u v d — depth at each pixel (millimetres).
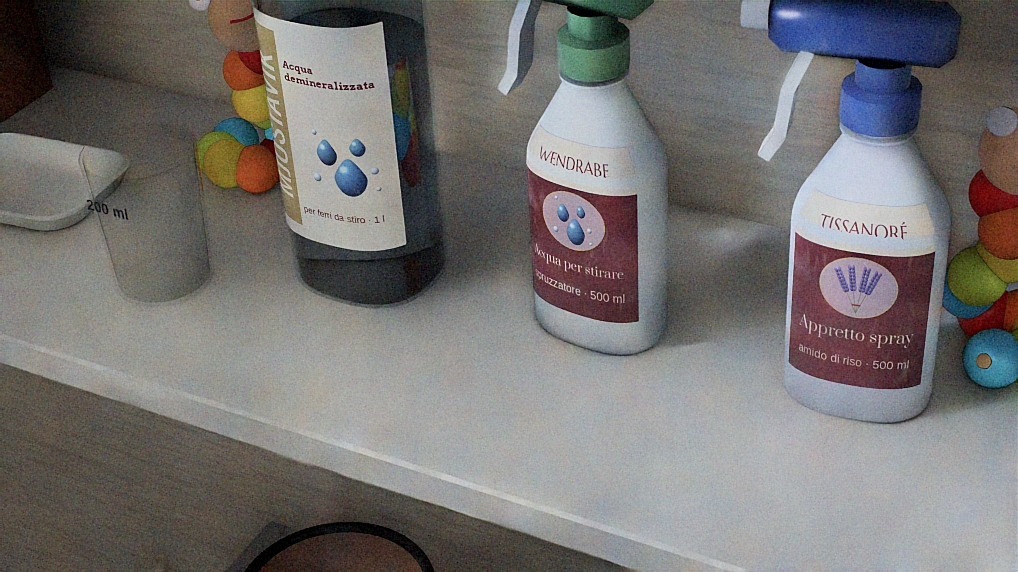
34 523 1543
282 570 1221
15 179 1024
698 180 966
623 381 831
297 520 1340
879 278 743
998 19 825
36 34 1106
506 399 825
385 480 802
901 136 718
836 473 766
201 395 841
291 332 882
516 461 785
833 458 775
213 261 944
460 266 925
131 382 859
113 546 1498
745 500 754
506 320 880
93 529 1499
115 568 1517
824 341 773
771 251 921
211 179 994
